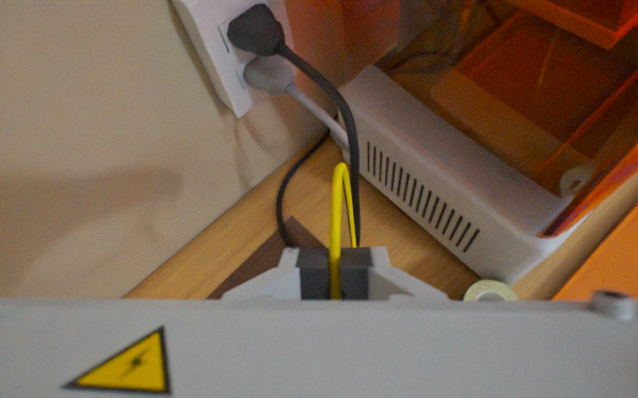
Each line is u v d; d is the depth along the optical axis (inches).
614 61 13.42
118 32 10.58
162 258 18.86
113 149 12.93
